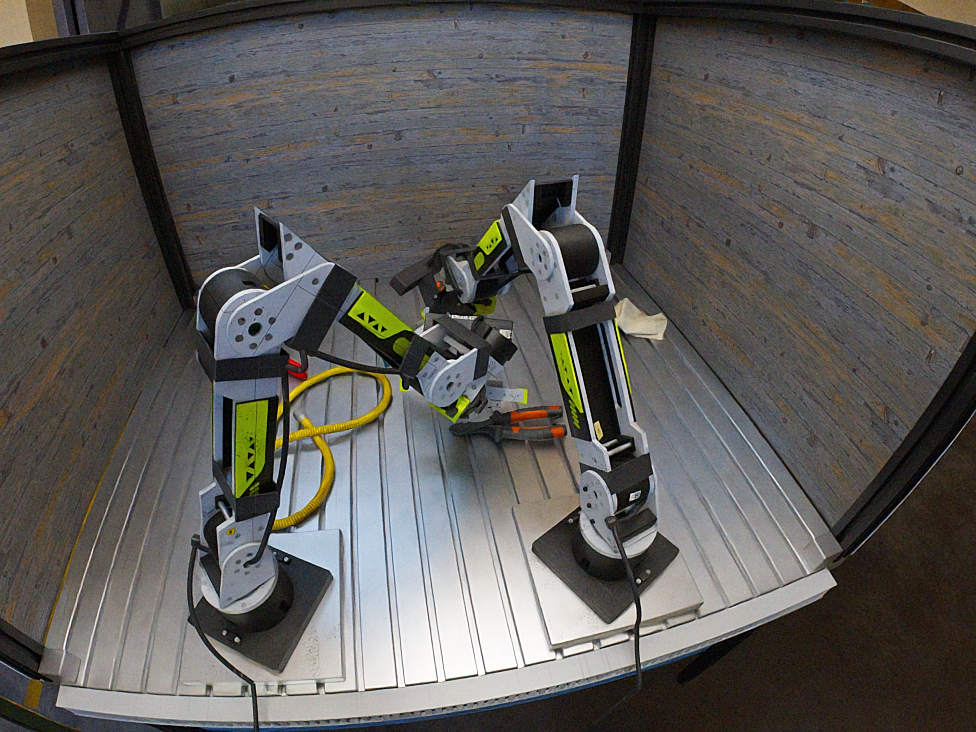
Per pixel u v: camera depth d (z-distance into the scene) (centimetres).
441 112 96.5
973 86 29.8
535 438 74.5
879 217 47.1
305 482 69.3
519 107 98.6
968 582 105.1
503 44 89.2
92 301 70.4
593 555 51.5
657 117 95.2
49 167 57.2
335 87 88.9
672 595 52.6
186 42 75.7
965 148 33.1
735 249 78.1
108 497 64.3
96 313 71.6
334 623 50.5
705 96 77.3
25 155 51.0
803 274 62.5
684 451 73.6
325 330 37.0
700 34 73.6
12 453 47.1
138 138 81.7
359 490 68.5
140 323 87.5
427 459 73.4
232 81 83.1
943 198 37.4
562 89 97.3
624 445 50.1
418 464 72.6
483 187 109.3
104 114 72.0
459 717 96.7
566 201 48.8
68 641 45.2
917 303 43.4
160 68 77.3
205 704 42.5
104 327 73.9
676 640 49.7
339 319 38.5
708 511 65.3
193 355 95.8
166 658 45.9
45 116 54.6
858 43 42.8
